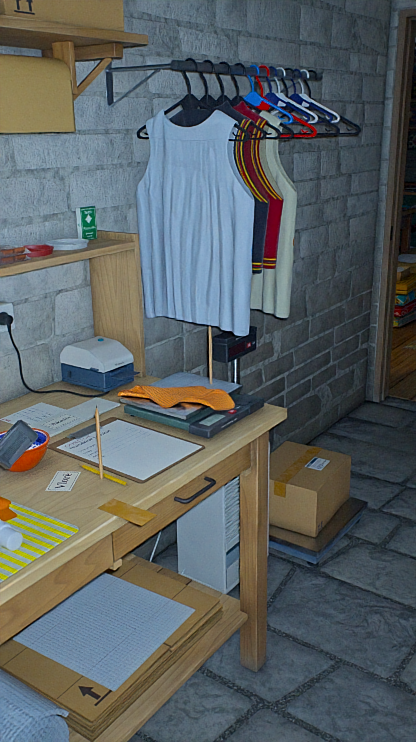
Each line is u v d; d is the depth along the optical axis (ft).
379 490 10.604
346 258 12.128
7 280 6.394
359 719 6.574
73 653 6.179
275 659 7.310
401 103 12.157
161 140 6.932
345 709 6.683
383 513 10.009
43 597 4.457
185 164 6.833
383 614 7.948
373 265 13.120
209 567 8.199
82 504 4.799
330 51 10.379
